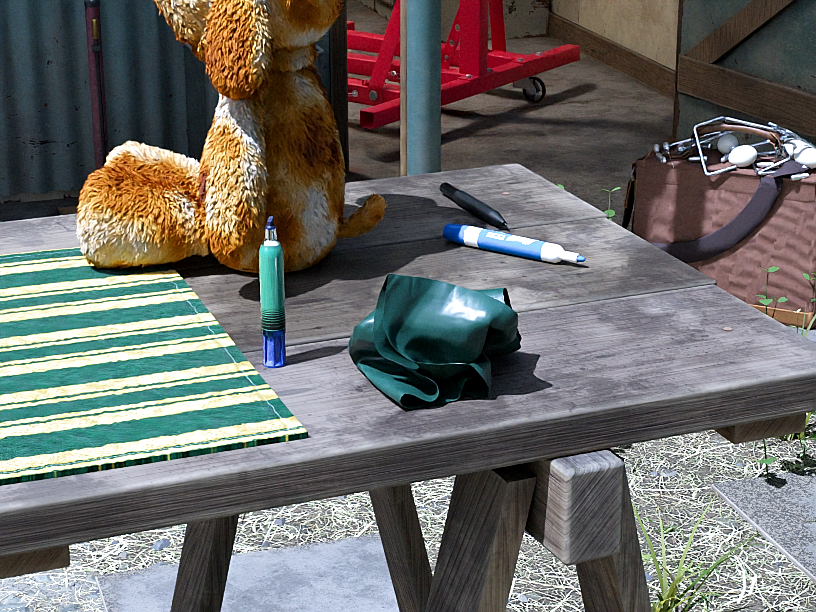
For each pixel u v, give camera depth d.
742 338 1.332
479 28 5.144
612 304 1.402
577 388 1.243
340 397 1.229
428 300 1.212
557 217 1.616
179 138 4.550
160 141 4.523
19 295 1.412
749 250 3.629
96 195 1.439
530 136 5.075
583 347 1.316
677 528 2.829
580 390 1.240
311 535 2.810
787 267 3.605
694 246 3.672
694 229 3.671
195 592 1.716
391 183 1.720
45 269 1.471
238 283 1.451
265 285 1.259
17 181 4.457
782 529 2.808
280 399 1.216
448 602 1.284
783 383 1.265
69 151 4.461
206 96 4.194
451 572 1.283
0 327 1.346
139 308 1.384
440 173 1.752
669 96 5.506
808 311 3.617
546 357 1.298
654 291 1.435
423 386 1.238
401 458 1.165
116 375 1.257
